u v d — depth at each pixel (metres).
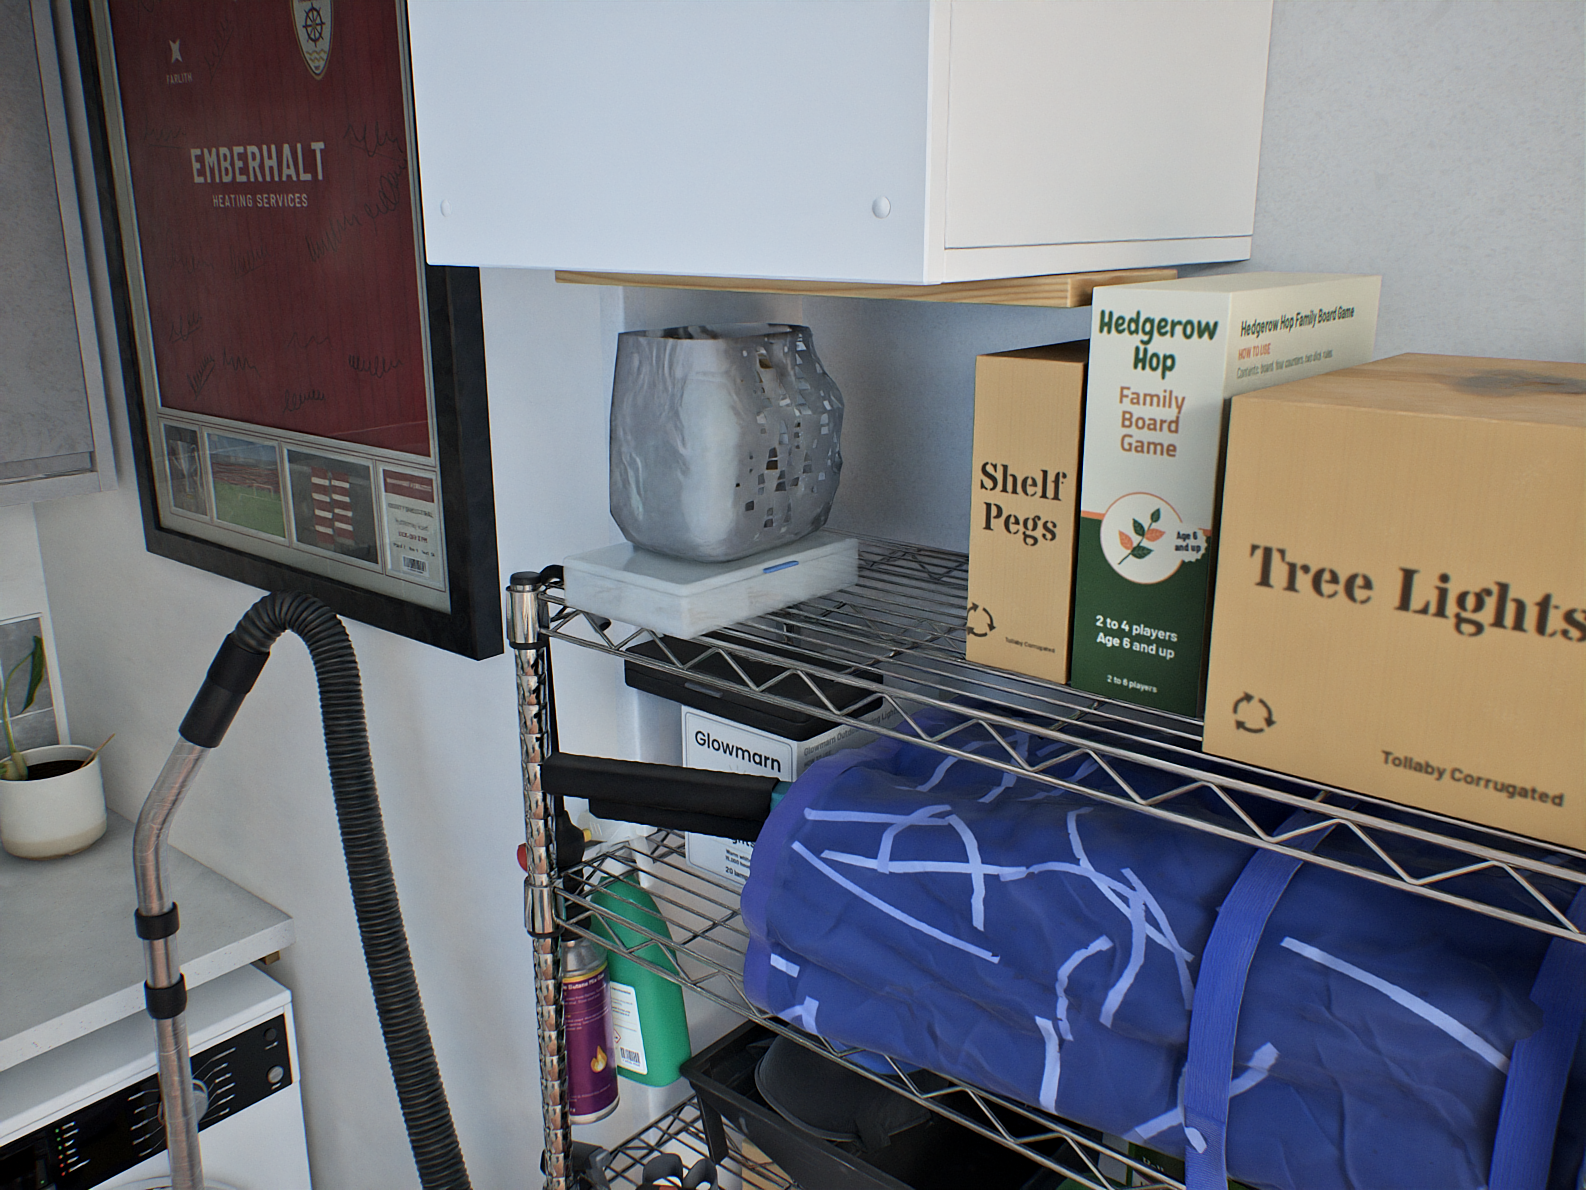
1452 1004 0.700
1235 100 0.978
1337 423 0.678
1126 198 0.881
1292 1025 0.741
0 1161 1.521
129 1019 1.710
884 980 0.876
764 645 1.197
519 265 0.940
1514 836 0.665
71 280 1.733
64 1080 1.590
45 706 2.153
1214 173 0.973
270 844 1.812
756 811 0.978
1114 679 0.845
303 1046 1.877
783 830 0.922
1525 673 0.646
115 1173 1.631
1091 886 0.811
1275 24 1.000
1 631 2.084
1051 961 0.812
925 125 0.708
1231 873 0.797
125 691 2.015
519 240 0.935
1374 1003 0.716
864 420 1.323
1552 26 0.890
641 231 0.857
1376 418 0.666
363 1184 1.846
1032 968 0.820
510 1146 1.576
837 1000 0.904
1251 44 0.982
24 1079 1.592
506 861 1.457
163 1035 1.430
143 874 1.378
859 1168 1.127
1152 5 0.862
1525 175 0.917
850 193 0.748
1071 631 0.868
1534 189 0.916
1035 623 0.877
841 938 0.889
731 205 0.805
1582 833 0.645
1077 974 0.802
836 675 0.897
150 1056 1.638
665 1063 1.260
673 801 0.996
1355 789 0.712
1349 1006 0.723
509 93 0.910
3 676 2.098
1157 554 0.808
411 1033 1.338
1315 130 0.998
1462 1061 0.698
